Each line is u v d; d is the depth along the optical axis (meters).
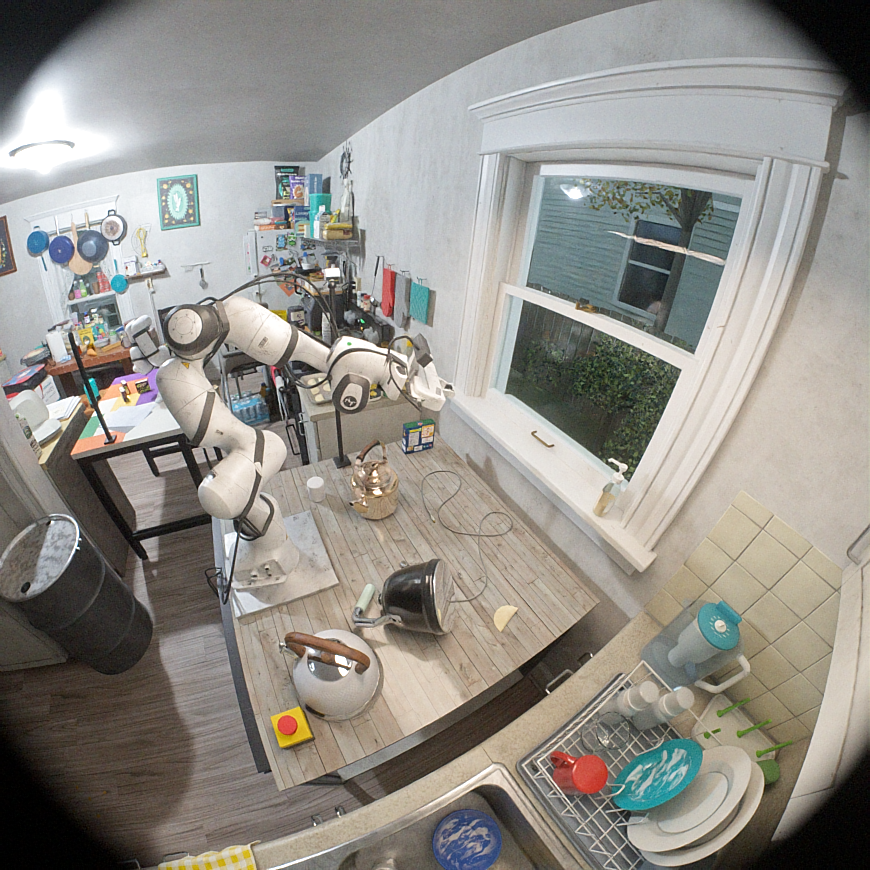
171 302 2.926
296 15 0.547
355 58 0.859
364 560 0.928
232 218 2.842
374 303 2.030
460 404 1.382
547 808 0.409
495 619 0.803
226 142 1.813
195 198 2.503
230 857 0.268
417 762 1.034
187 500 2.068
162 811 0.610
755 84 0.284
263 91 1.070
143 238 2.400
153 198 2.283
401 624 0.692
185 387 0.569
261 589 0.780
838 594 0.363
